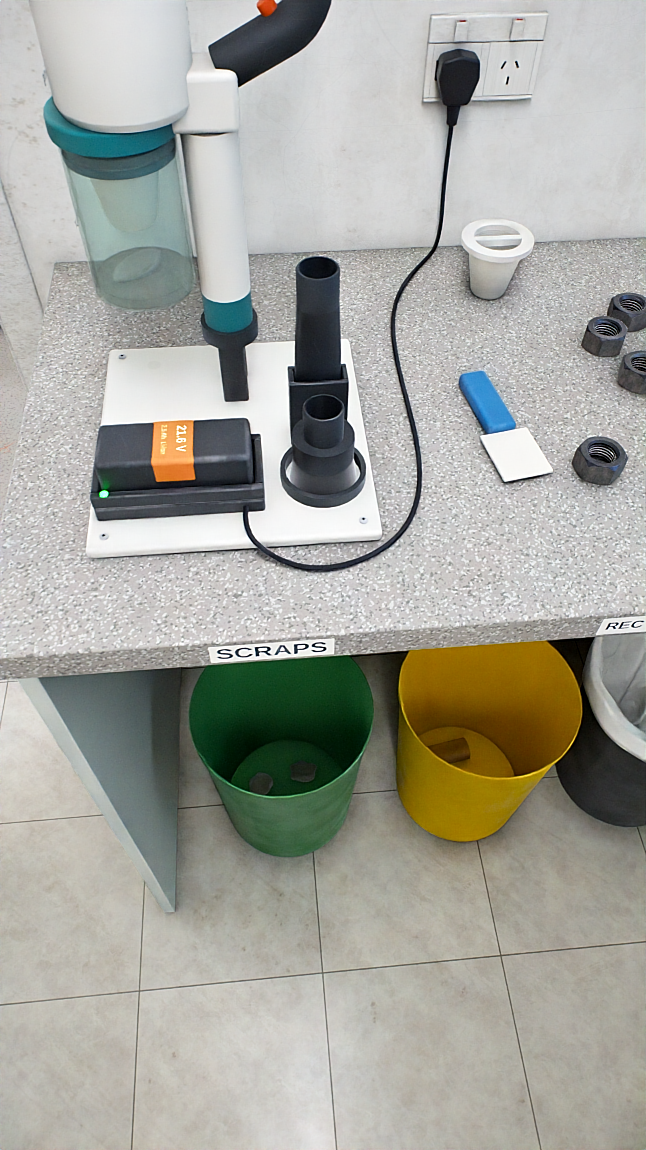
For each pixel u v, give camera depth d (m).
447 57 0.762
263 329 0.844
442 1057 1.214
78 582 0.639
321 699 1.378
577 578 0.646
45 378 0.792
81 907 1.342
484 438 0.732
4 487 1.926
